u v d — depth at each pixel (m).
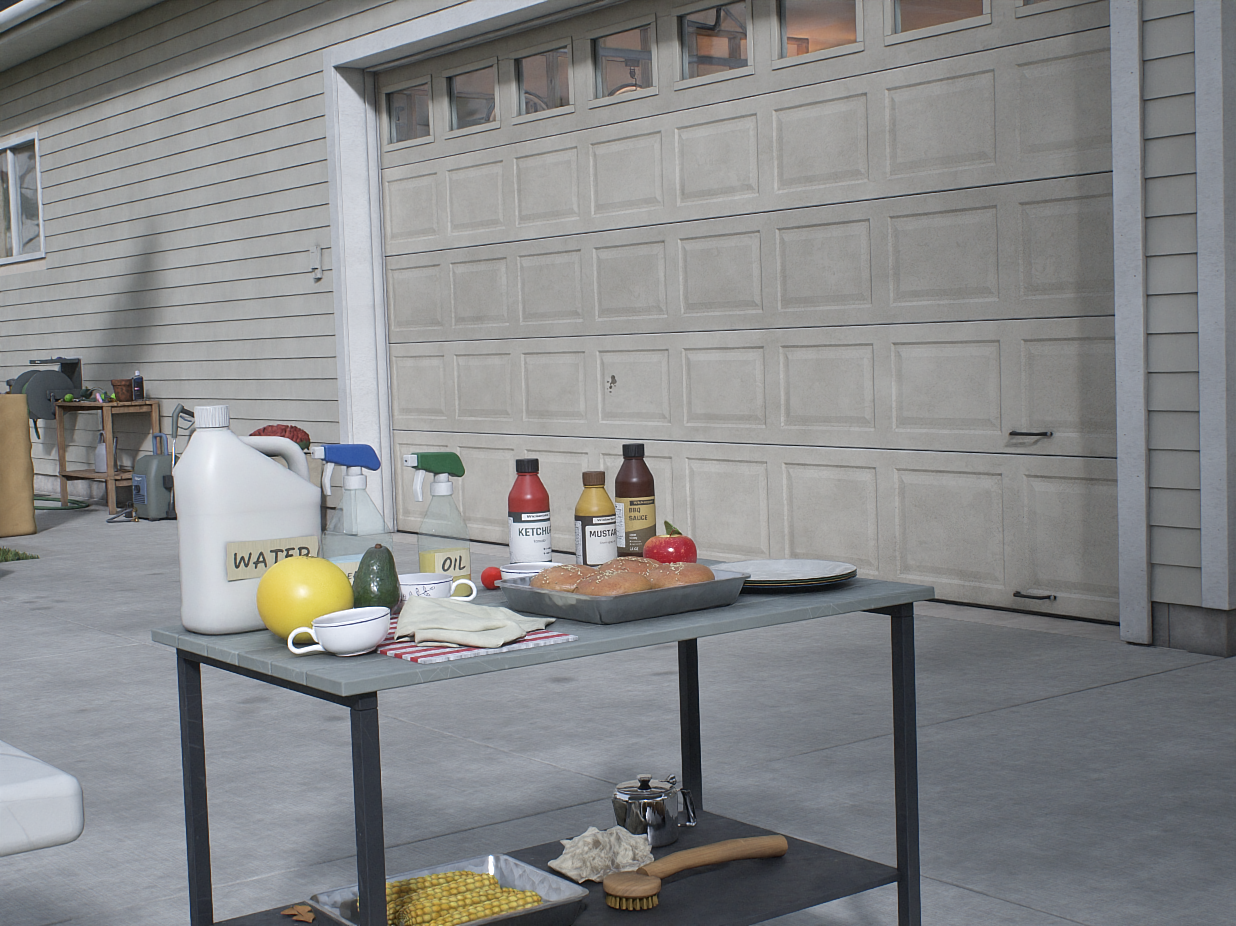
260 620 2.320
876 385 6.556
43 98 12.641
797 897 2.441
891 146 6.421
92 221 12.052
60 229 12.547
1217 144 5.072
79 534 9.977
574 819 3.670
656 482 7.653
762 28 6.918
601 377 7.928
